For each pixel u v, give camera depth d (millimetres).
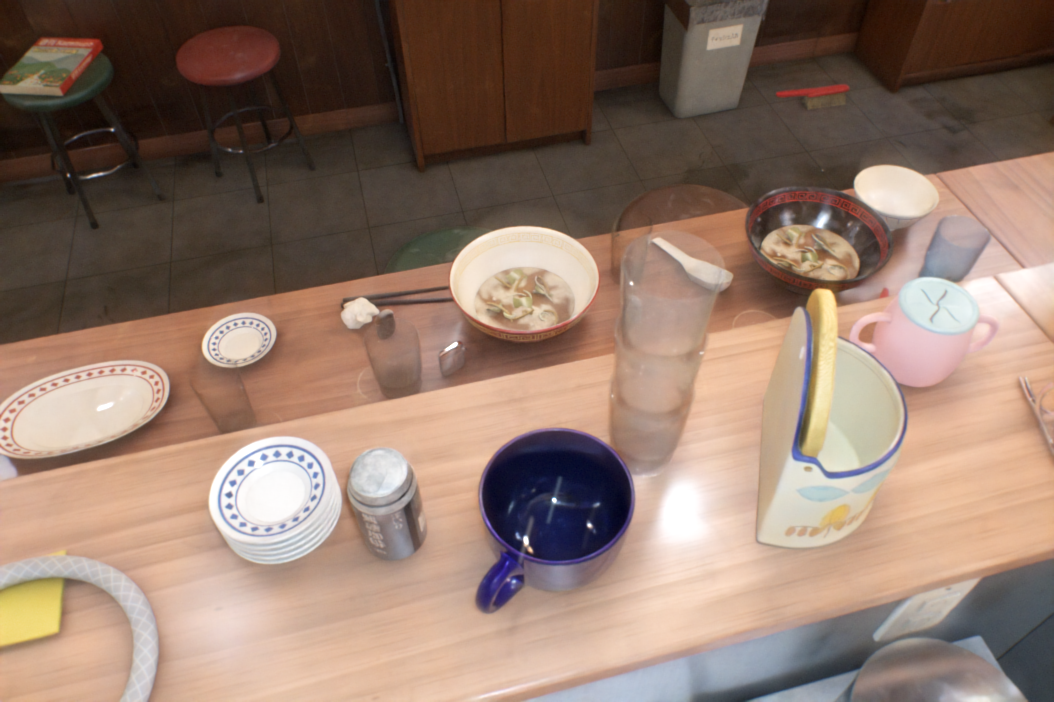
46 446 1021
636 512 701
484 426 761
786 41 3064
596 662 618
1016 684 1029
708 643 632
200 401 1072
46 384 1068
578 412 770
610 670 621
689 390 786
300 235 2512
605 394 784
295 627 639
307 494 665
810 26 3041
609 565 623
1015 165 1378
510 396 784
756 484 717
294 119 2580
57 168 2707
